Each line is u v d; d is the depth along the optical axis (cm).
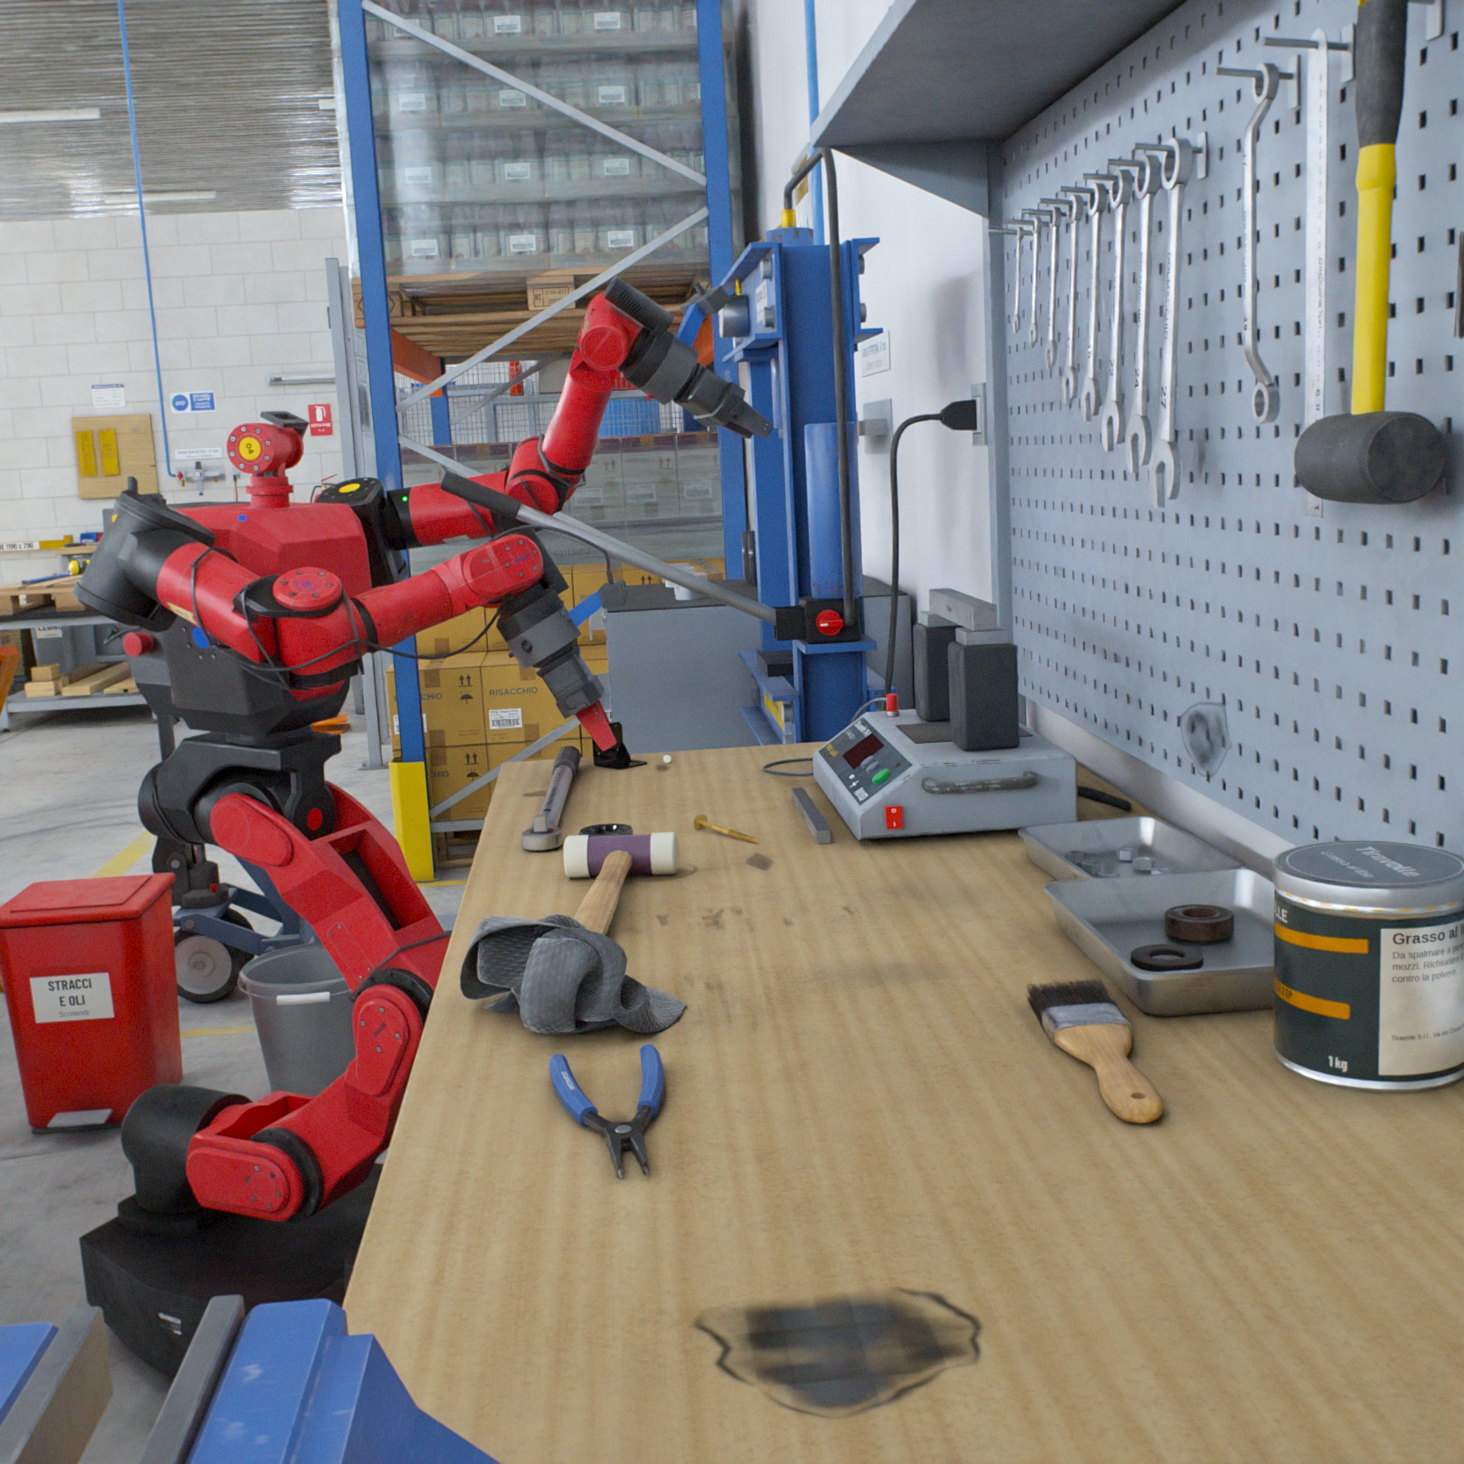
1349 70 113.1
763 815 180.4
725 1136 96.4
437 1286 80.5
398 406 499.1
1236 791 143.4
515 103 503.9
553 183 508.8
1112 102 164.1
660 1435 67.3
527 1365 73.1
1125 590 170.5
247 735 224.6
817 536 230.3
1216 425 142.5
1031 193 195.5
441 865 534.6
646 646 298.5
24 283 1097.8
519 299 575.6
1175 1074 102.1
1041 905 140.3
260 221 1103.5
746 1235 84.1
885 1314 75.7
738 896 148.2
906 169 207.6
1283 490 129.5
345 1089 227.5
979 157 208.1
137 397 1115.4
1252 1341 71.9
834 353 221.2
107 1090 330.6
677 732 301.5
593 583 563.8
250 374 1118.9
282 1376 43.2
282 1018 330.8
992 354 212.6
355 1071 225.0
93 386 1111.7
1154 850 155.2
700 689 300.5
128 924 324.8
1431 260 104.5
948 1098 100.3
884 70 165.7
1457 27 99.6
